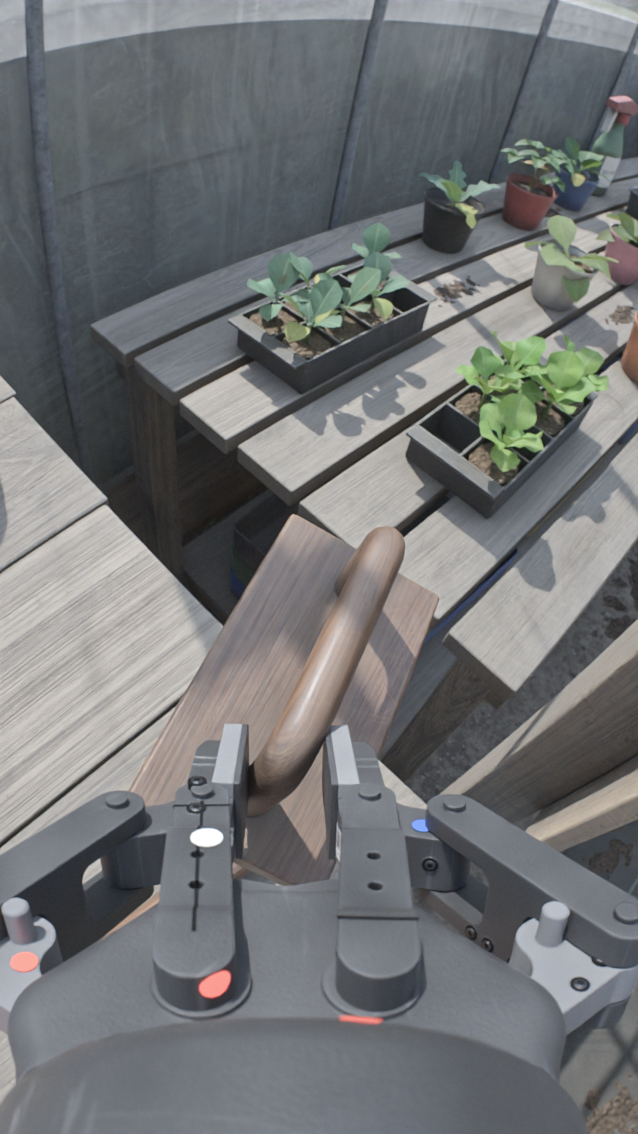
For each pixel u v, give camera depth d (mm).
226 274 746
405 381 678
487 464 568
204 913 89
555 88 1220
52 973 82
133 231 790
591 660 1383
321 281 587
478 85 1042
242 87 720
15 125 545
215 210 869
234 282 738
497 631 526
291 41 704
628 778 261
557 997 87
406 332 707
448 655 1106
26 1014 72
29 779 330
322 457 598
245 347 655
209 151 774
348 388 657
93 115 606
